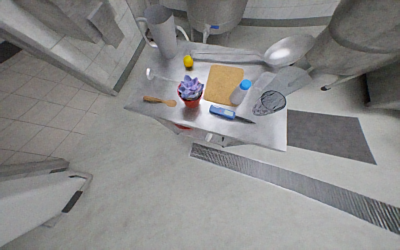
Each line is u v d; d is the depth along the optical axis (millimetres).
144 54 1775
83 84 1609
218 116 436
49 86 1603
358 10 879
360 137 1221
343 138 1220
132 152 1260
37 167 1081
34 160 1288
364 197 1079
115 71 1448
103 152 1276
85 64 1161
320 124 1274
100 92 1558
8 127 1422
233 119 429
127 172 1192
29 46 939
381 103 1225
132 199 1108
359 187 1093
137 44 1697
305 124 1279
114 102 1496
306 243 979
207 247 975
